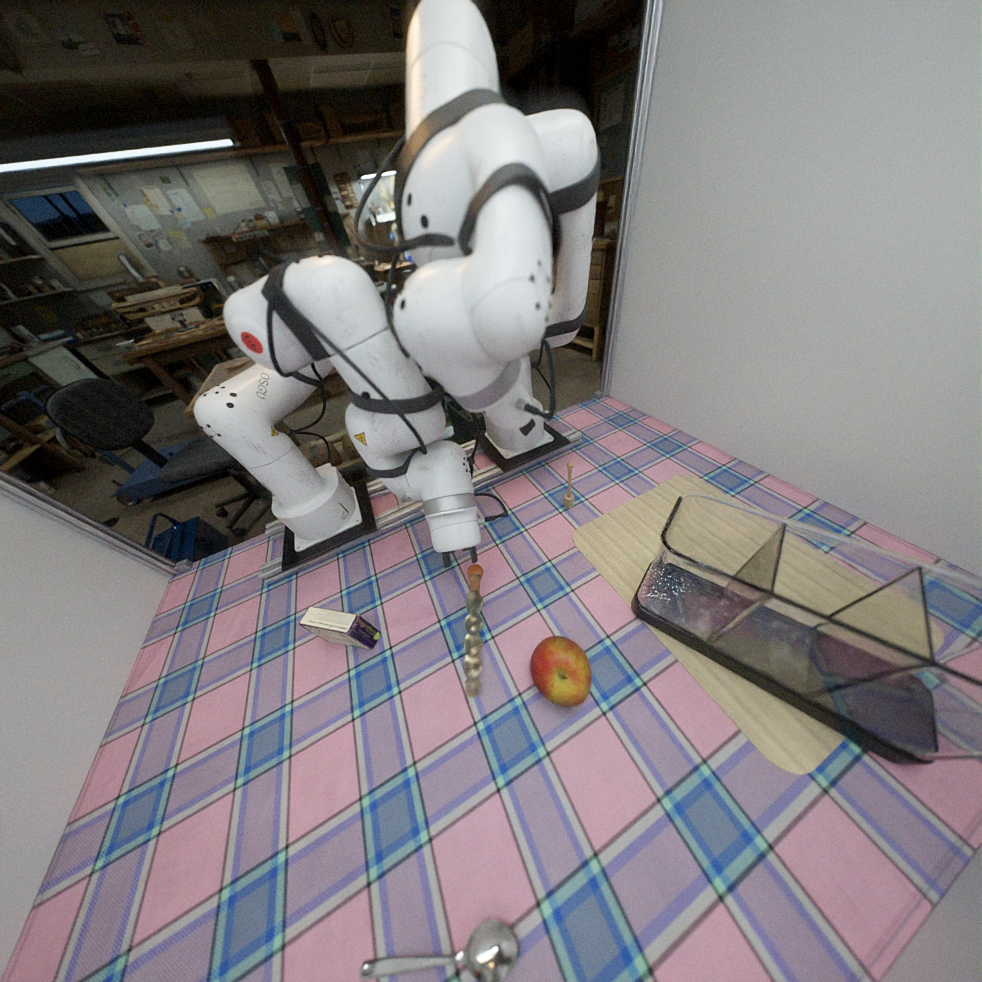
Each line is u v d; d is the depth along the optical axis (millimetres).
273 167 3464
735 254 456
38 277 3090
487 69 224
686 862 255
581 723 332
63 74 1822
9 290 3043
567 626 409
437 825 293
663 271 562
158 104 2871
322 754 347
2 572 377
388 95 3561
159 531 1858
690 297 539
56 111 2653
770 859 250
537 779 305
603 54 2142
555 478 627
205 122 3090
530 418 313
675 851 260
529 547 512
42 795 329
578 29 1999
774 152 378
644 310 631
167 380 2359
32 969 267
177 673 445
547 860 267
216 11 1890
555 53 2281
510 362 258
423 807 303
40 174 2829
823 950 218
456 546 394
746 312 475
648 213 543
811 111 340
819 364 424
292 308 244
